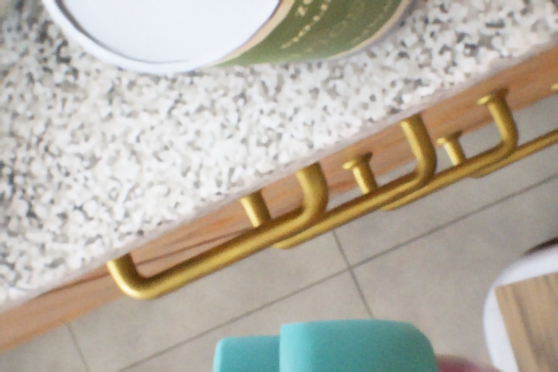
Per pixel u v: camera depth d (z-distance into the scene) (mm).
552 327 1207
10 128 537
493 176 1411
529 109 1393
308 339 78
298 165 518
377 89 487
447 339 1442
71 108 528
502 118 937
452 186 1426
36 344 1606
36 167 535
